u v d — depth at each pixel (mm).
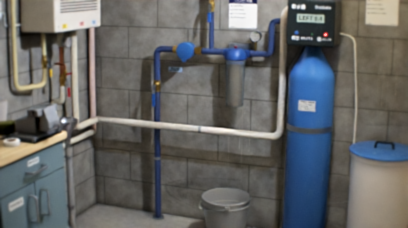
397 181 2967
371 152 3036
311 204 3217
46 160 2425
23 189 2285
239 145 3593
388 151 3051
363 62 3247
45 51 3140
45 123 2347
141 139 3810
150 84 3710
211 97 3591
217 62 3534
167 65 3646
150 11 3613
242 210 3360
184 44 3436
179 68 3622
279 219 3602
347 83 3301
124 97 3790
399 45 3162
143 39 3665
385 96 3243
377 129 3294
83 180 3844
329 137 3184
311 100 3094
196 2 3503
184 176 3759
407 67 3171
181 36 3578
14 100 3090
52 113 2382
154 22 3618
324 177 3214
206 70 3568
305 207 3222
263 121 3512
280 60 3266
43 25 3011
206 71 3569
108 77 3801
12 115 3084
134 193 3909
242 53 3338
